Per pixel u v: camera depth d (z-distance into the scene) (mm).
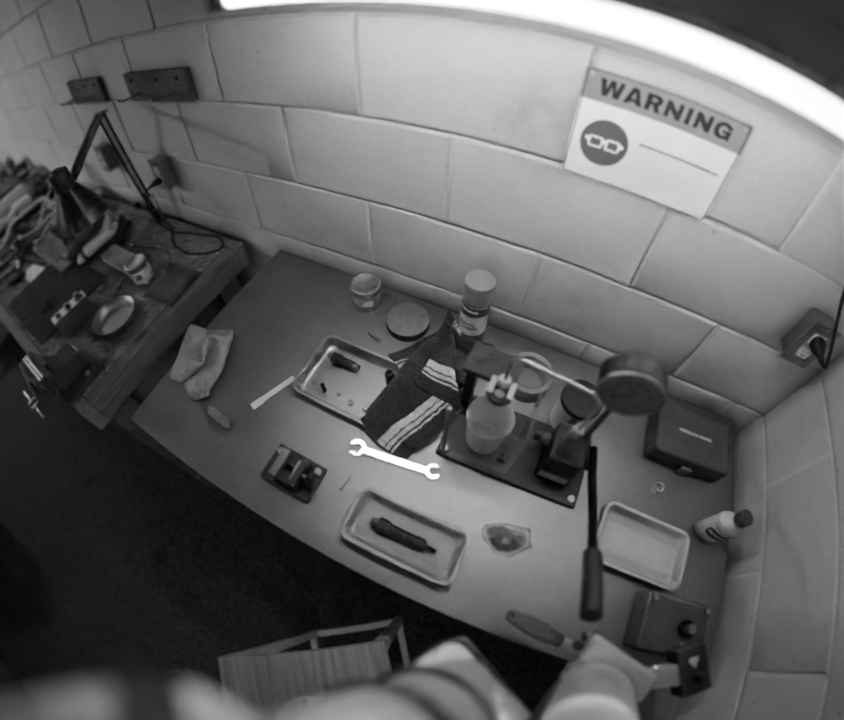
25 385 1716
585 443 671
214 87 737
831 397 554
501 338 961
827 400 564
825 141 354
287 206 967
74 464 1491
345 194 860
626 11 232
